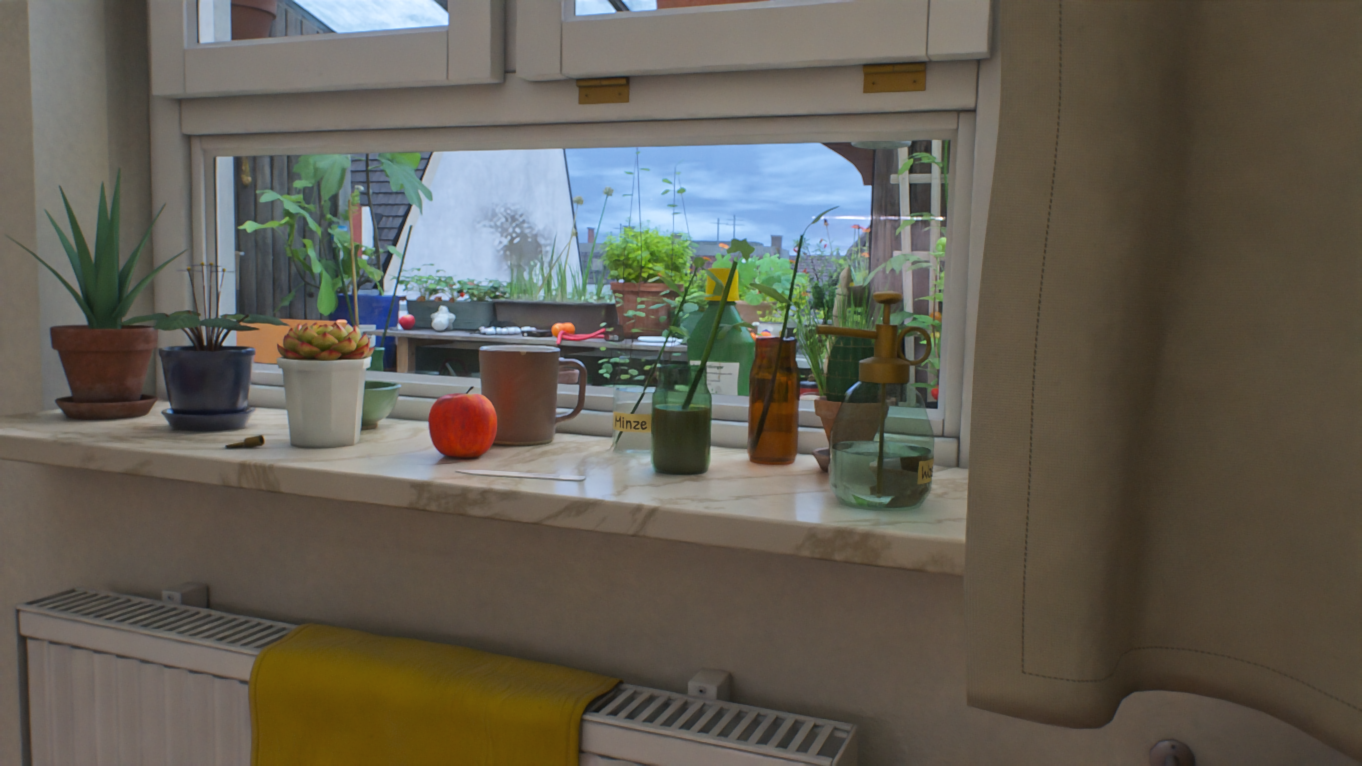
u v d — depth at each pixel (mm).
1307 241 615
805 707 945
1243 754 817
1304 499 613
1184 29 645
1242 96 646
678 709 915
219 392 1135
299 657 997
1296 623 621
